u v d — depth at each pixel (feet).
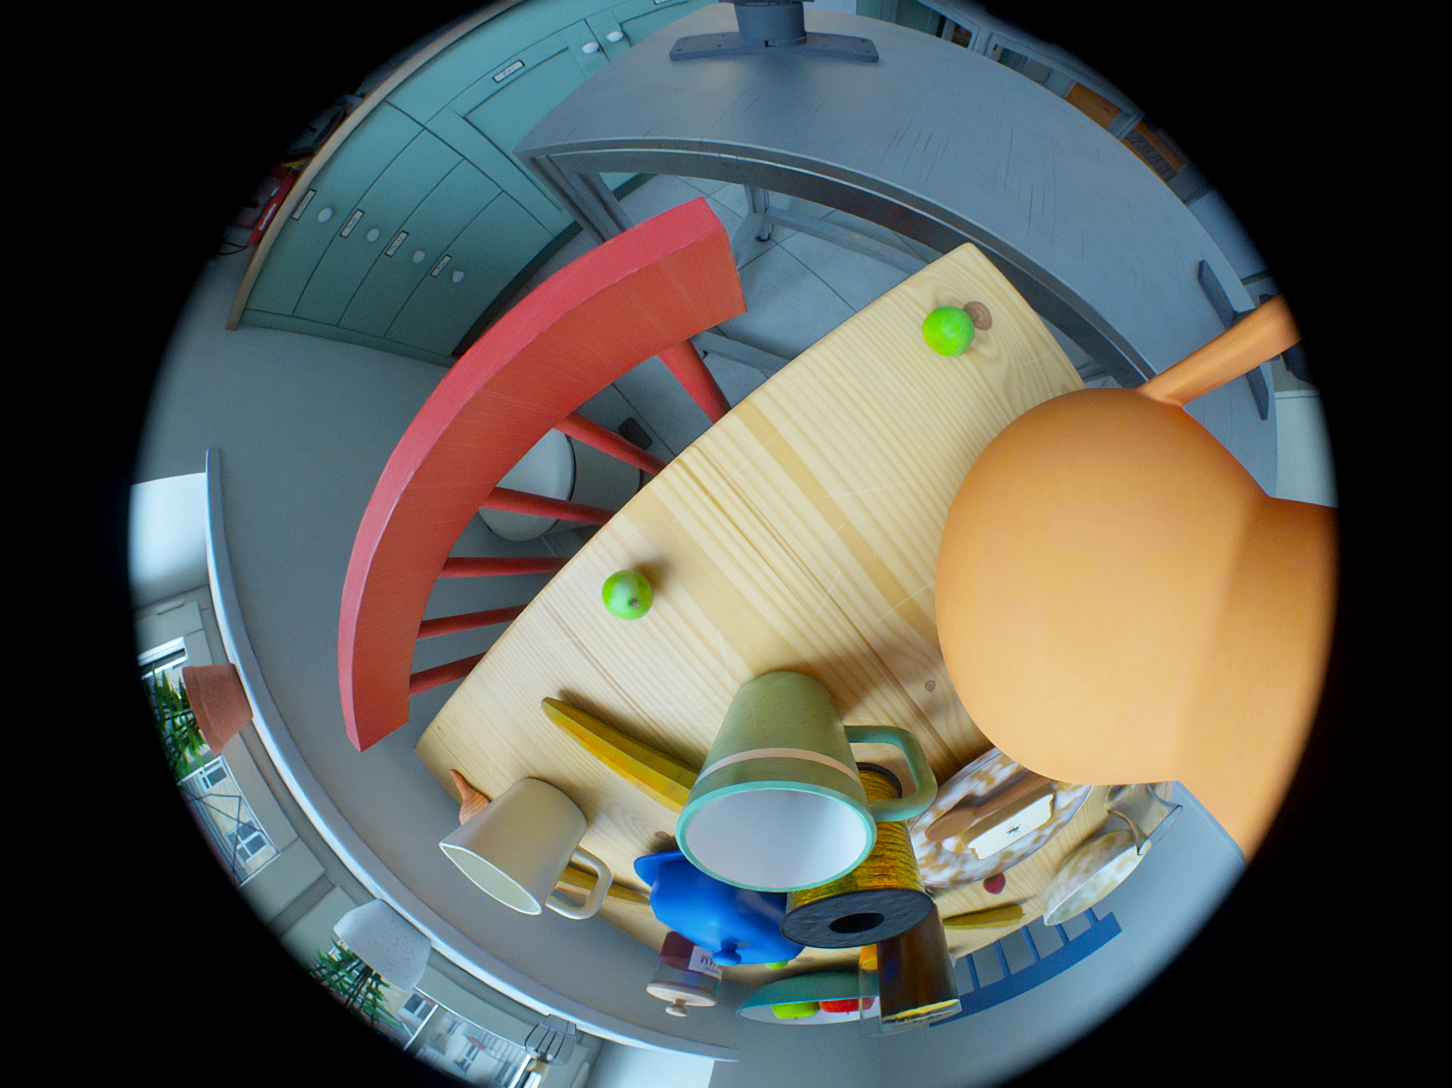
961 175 0.445
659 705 0.726
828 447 0.611
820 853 0.426
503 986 0.491
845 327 0.574
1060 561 0.236
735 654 0.687
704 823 0.450
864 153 0.472
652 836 0.804
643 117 0.501
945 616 0.398
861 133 0.457
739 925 0.597
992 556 0.310
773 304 2.775
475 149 1.105
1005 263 0.540
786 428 0.615
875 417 0.592
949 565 0.393
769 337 2.830
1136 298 0.408
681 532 0.665
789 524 0.639
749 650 0.682
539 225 2.289
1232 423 0.365
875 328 0.565
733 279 0.369
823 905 0.385
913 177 0.470
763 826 0.508
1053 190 0.390
